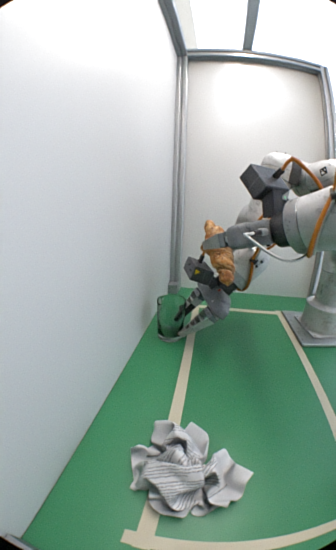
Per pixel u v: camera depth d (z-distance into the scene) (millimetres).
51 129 143
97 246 259
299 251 240
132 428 251
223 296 424
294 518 98
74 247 210
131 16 186
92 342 261
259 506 129
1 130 95
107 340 306
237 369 382
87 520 109
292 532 77
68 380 205
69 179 184
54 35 92
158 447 223
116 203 297
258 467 184
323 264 466
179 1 577
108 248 290
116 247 316
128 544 87
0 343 119
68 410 200
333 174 280
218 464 184
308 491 129
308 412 257
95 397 267
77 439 211
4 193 114
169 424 224
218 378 359
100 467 184
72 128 169
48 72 112
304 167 236
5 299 126
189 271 427
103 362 294
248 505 134
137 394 318
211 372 376
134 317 427
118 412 277
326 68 414
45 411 161
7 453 101
